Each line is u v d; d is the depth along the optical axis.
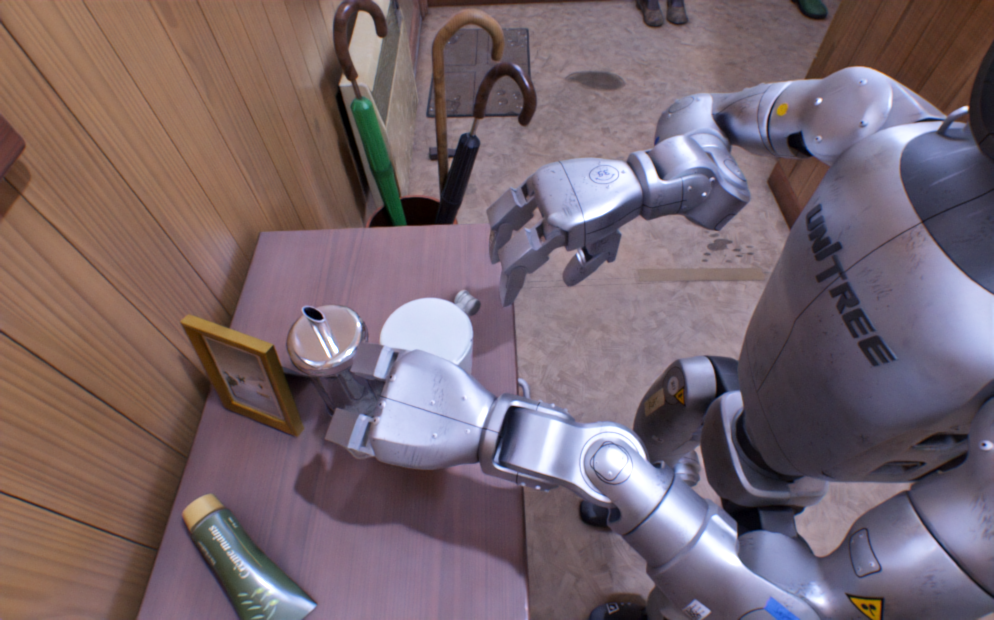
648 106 2.264
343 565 0.515
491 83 0.950
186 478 0.567
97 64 0.488
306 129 1.016
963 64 1.136
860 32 1.451
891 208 0.344
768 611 0.325
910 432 0.353
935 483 0.297
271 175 0.852
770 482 0.586
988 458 0.275
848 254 0.365
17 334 0.398
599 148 2.110
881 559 0.298
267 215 0.832
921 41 1.245
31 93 0.418
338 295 0.705
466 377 0.394
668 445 0.825
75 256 0.454
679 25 2.648
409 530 0.532
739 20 2.666
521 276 0.459
